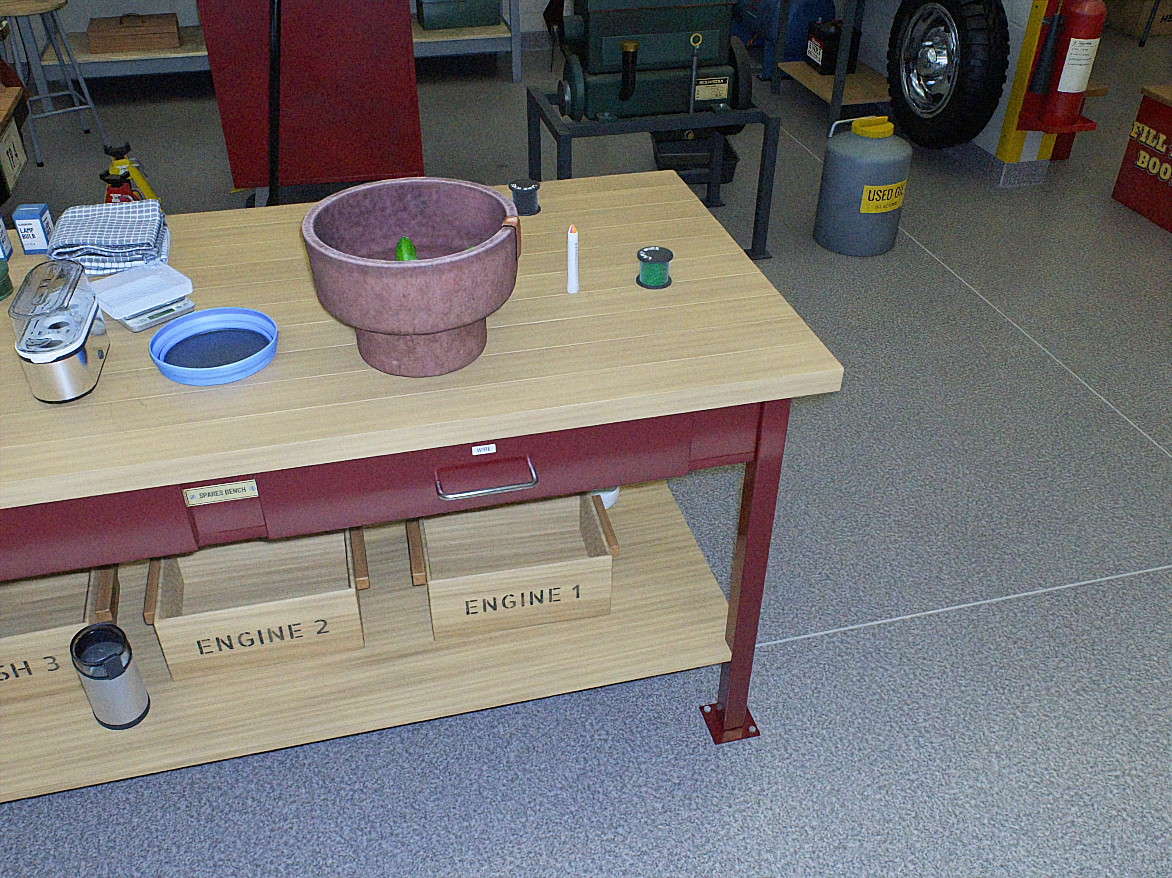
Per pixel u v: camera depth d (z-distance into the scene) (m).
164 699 1.833
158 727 1.784
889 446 2.840
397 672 1.887
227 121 3.730
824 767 1.993
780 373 1.520
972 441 2.861
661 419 1.557
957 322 3.400
